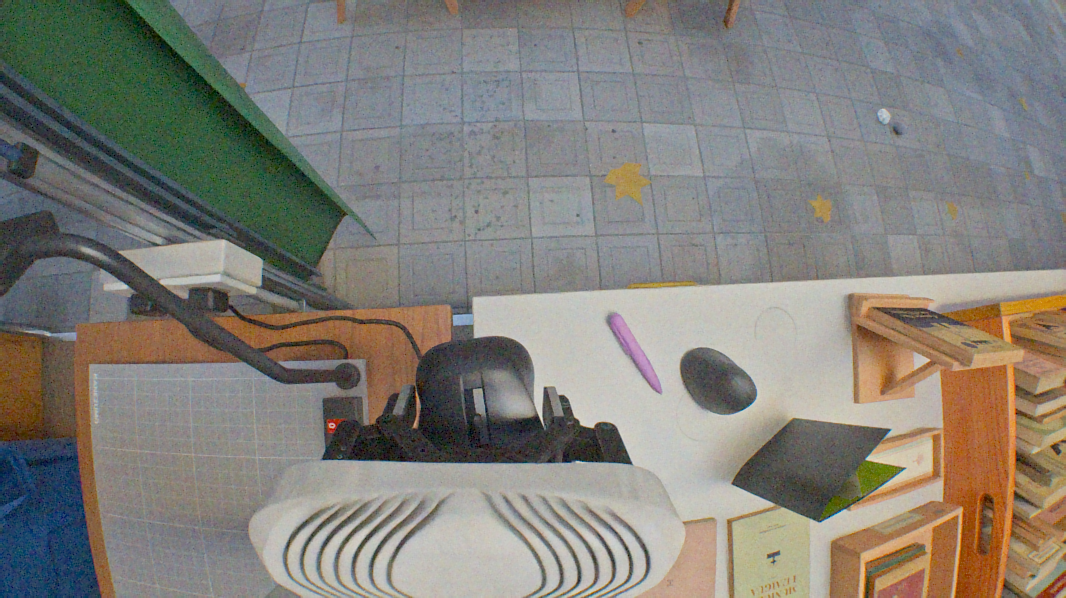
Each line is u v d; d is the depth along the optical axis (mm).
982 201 1639
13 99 189
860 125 1602
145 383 504
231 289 462
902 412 577
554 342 546
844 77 1637
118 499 472
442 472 90
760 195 1493
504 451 204
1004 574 423
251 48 1411
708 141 1507
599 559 81
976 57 1832
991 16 1967
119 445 485
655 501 87
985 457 488
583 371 544
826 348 578
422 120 1420
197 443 501
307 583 78
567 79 1491
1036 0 2230
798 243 1481
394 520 78
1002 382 470
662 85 1526
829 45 1658
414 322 574
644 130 1486
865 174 1566
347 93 1414
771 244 1468
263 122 637
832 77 1626
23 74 267
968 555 486
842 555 509
